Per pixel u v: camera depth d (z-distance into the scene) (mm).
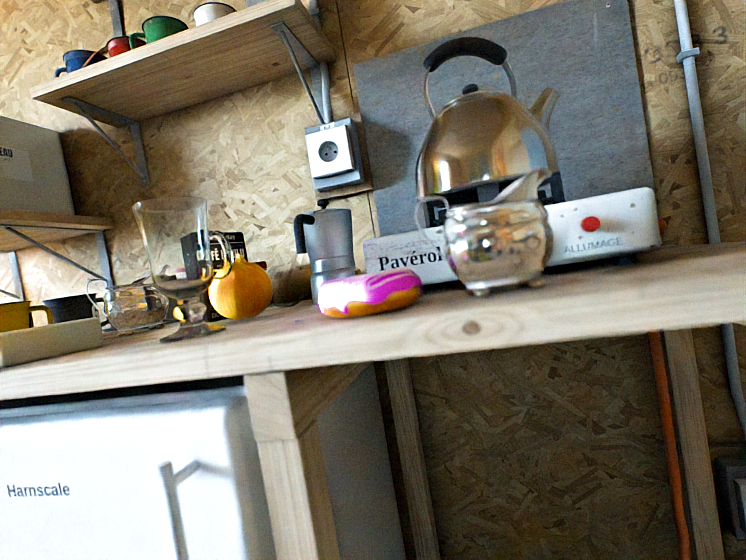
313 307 614
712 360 745
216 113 960
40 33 1072
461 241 367
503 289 414
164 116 996
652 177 744
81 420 442
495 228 356
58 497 447
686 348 694
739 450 728
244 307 542
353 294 372
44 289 1125
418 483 826
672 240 748
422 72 833
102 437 426
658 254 535
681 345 695
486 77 803
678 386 700
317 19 869
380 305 375
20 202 935
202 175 980
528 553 849
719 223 729
